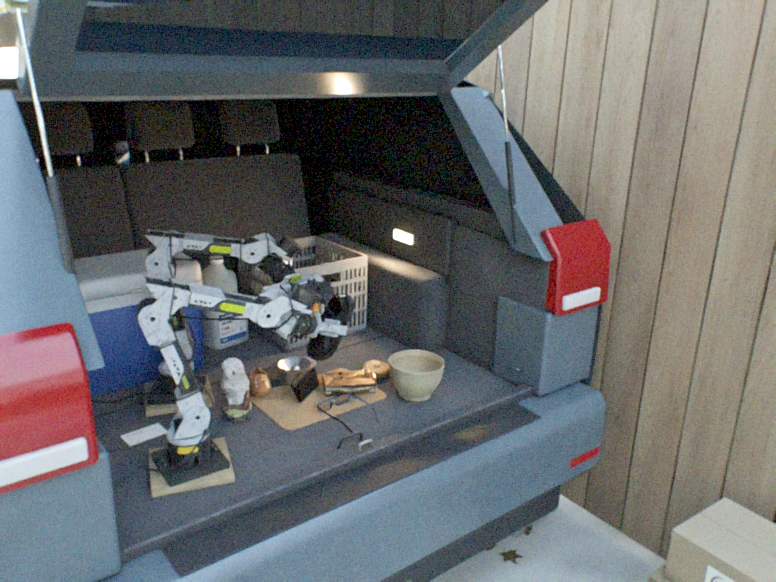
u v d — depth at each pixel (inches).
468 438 70.87
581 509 98.85
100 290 73.99
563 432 77.50
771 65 67.79
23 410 44.11
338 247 98.31
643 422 86.57
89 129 87.64
